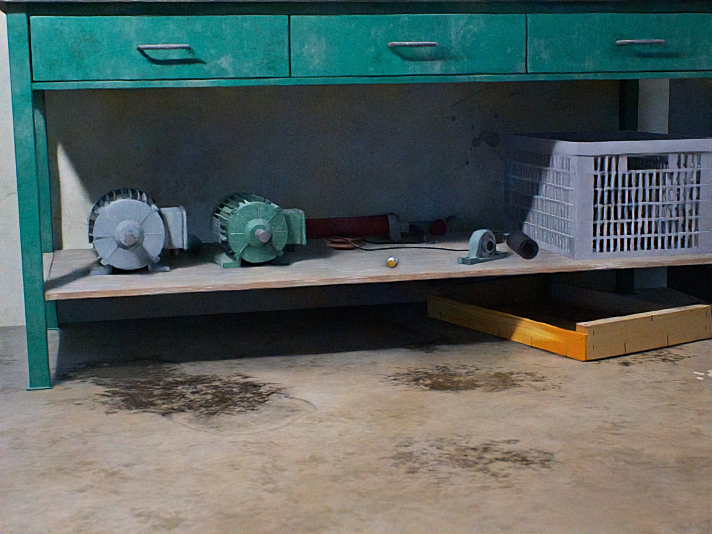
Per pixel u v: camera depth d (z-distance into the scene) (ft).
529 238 8.808
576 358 8.344
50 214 9.574
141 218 8.317
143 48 7.514
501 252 8.851
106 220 8.269
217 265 8.778
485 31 8.108
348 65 7.935
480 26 8.094
